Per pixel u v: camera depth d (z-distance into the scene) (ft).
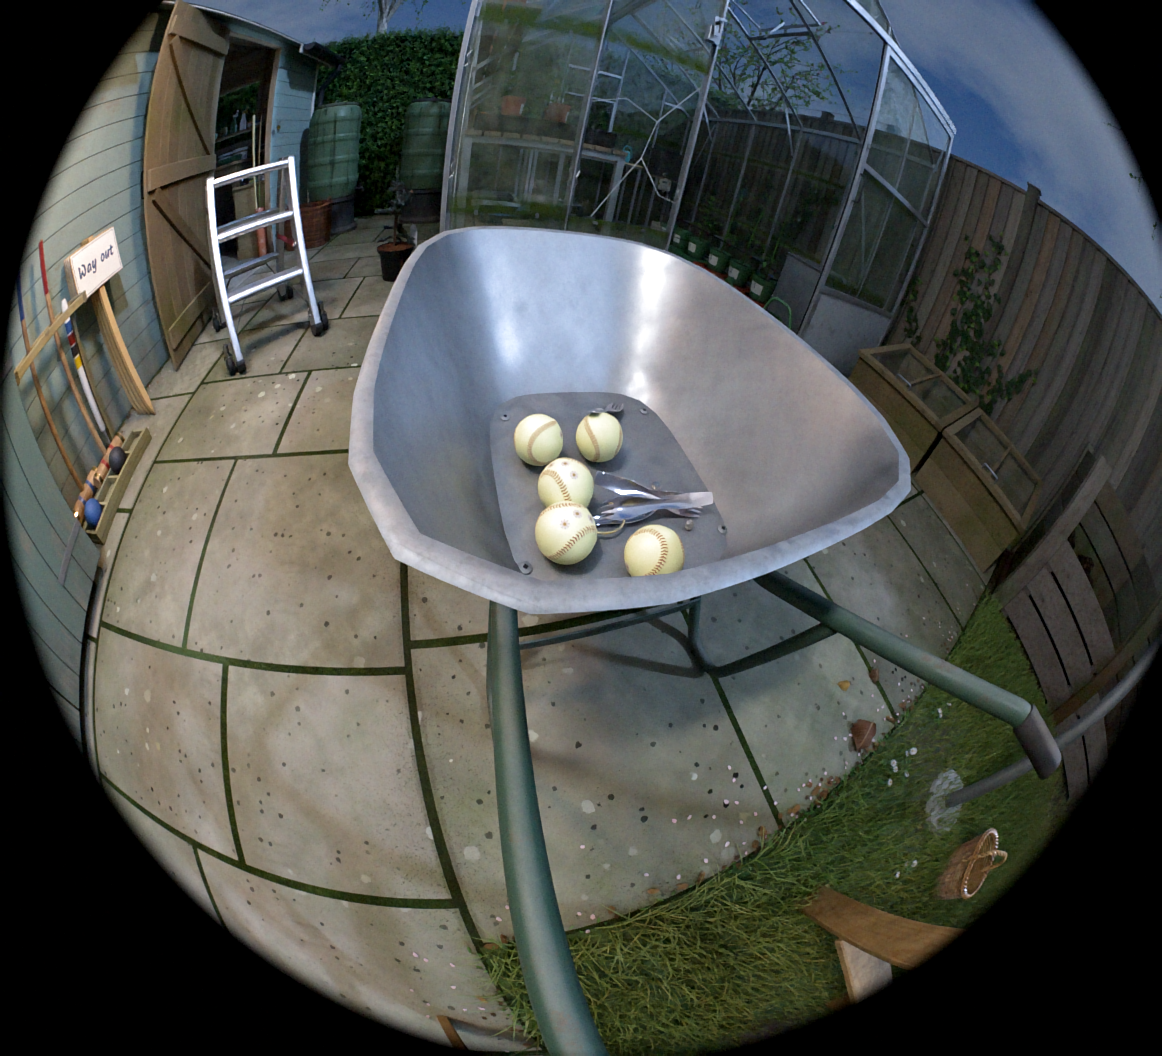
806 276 6.274
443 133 8.544
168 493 1.900
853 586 2.949
